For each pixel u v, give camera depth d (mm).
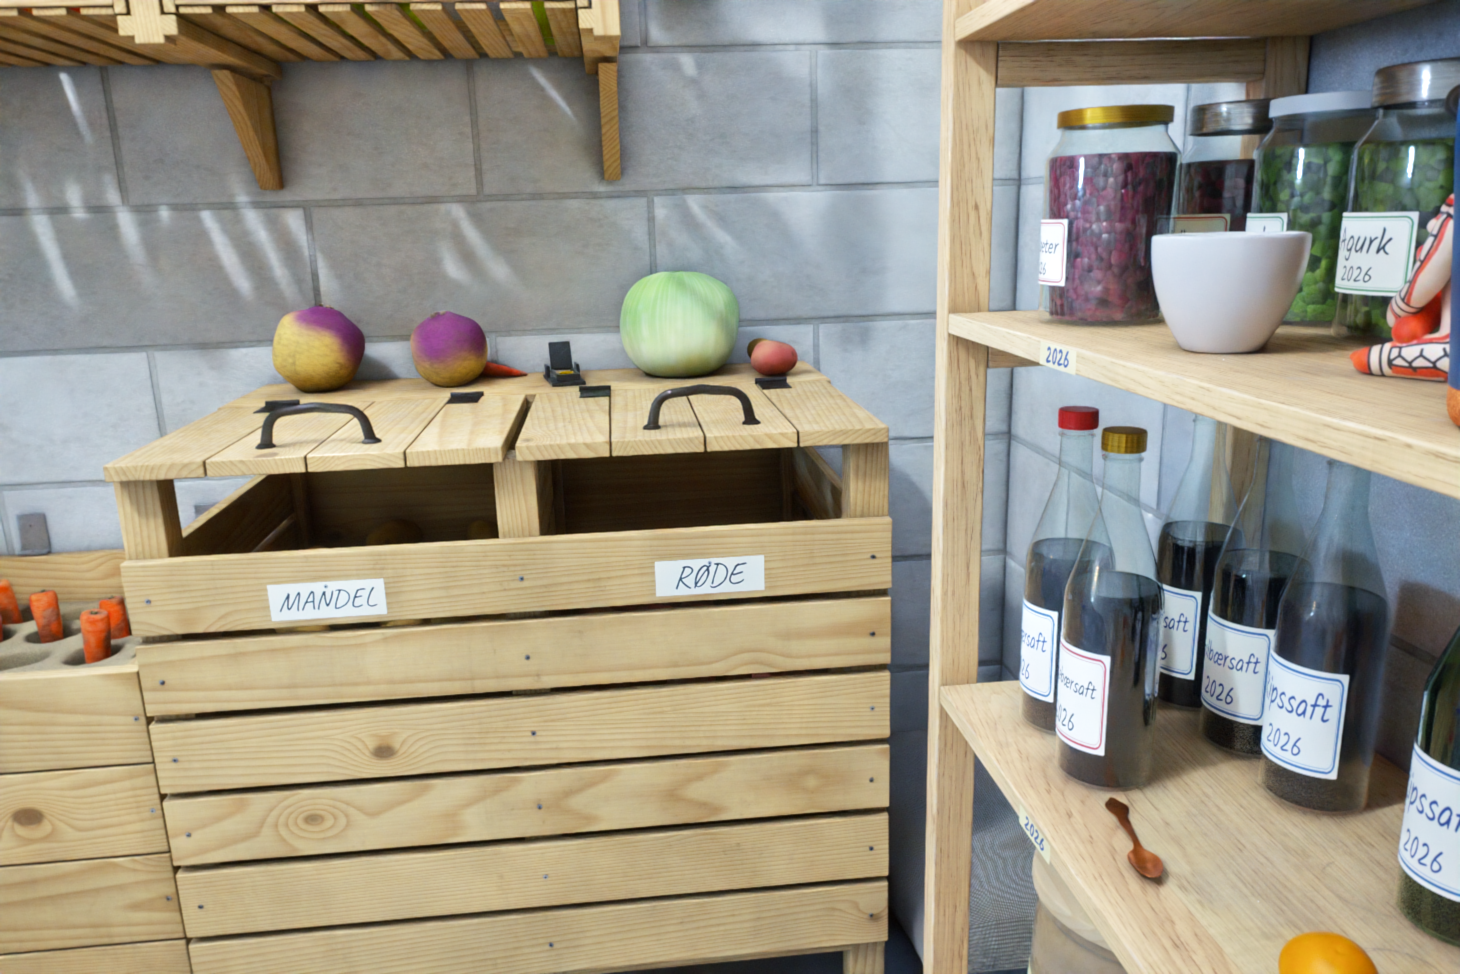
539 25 1384
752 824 1258
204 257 1546
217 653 1136
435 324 1477
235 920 1214
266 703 1155
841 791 1252
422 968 1254
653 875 1254
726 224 1608
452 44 1378
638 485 1680
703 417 1219
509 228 1578
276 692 1153
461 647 1161
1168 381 592
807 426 1148
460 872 1228
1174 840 794
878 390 1695
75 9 1248
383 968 1249
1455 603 821
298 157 1525
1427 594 849
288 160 1525
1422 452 408
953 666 1063
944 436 1003
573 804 1221
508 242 1583
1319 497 974
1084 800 851
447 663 1164
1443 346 527
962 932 1141
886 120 1595
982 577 1793
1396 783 861
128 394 1582
